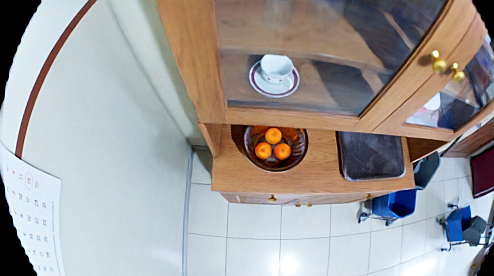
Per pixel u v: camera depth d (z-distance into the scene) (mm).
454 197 1627
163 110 1049
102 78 498
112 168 597
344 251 1475
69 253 301
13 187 133
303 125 536
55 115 309
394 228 1535
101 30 427
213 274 1384
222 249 1463
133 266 648
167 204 1135
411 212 1210
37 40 170
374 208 1410
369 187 807
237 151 840
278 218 1567
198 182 1637
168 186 1162
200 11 226
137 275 661
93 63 436
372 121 487
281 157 798
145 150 864
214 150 748
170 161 1197
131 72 674
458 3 106
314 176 817
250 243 1491
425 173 1142
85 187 439
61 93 322
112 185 592
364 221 1566
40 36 176
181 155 1410
